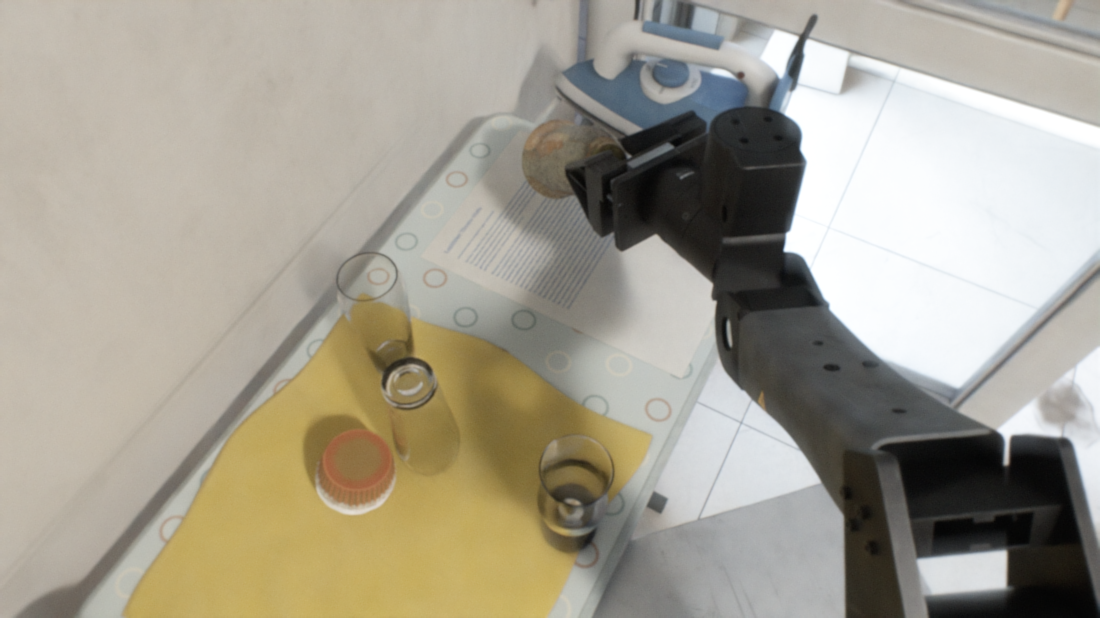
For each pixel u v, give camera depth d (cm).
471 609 62.2
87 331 56.5
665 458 69.5
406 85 81.2
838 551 70.2
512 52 100.6
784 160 48.1
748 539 70.8
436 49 83.5
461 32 86.8
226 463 68.8
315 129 70.6
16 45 43.4
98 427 61.6
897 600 28.2
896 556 28.1
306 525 65.8
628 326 76.4
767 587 68.5
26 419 54.9
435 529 65.6
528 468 68.5
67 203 50.6
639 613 67.4
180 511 66.5
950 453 33.3
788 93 79.8
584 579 63.5
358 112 75.5
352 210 81.9
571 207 84.5
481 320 76.8
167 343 64.7
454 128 94.9
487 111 101.2
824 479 36.5
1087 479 157.3
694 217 56.7
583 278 79.5
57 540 62.7
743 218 50.4
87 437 61.0
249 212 67.1
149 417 66.6
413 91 82.9
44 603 64.5
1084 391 167.9
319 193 75.2
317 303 83.3
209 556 64.4
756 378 45.2
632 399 72.2
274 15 60.1
